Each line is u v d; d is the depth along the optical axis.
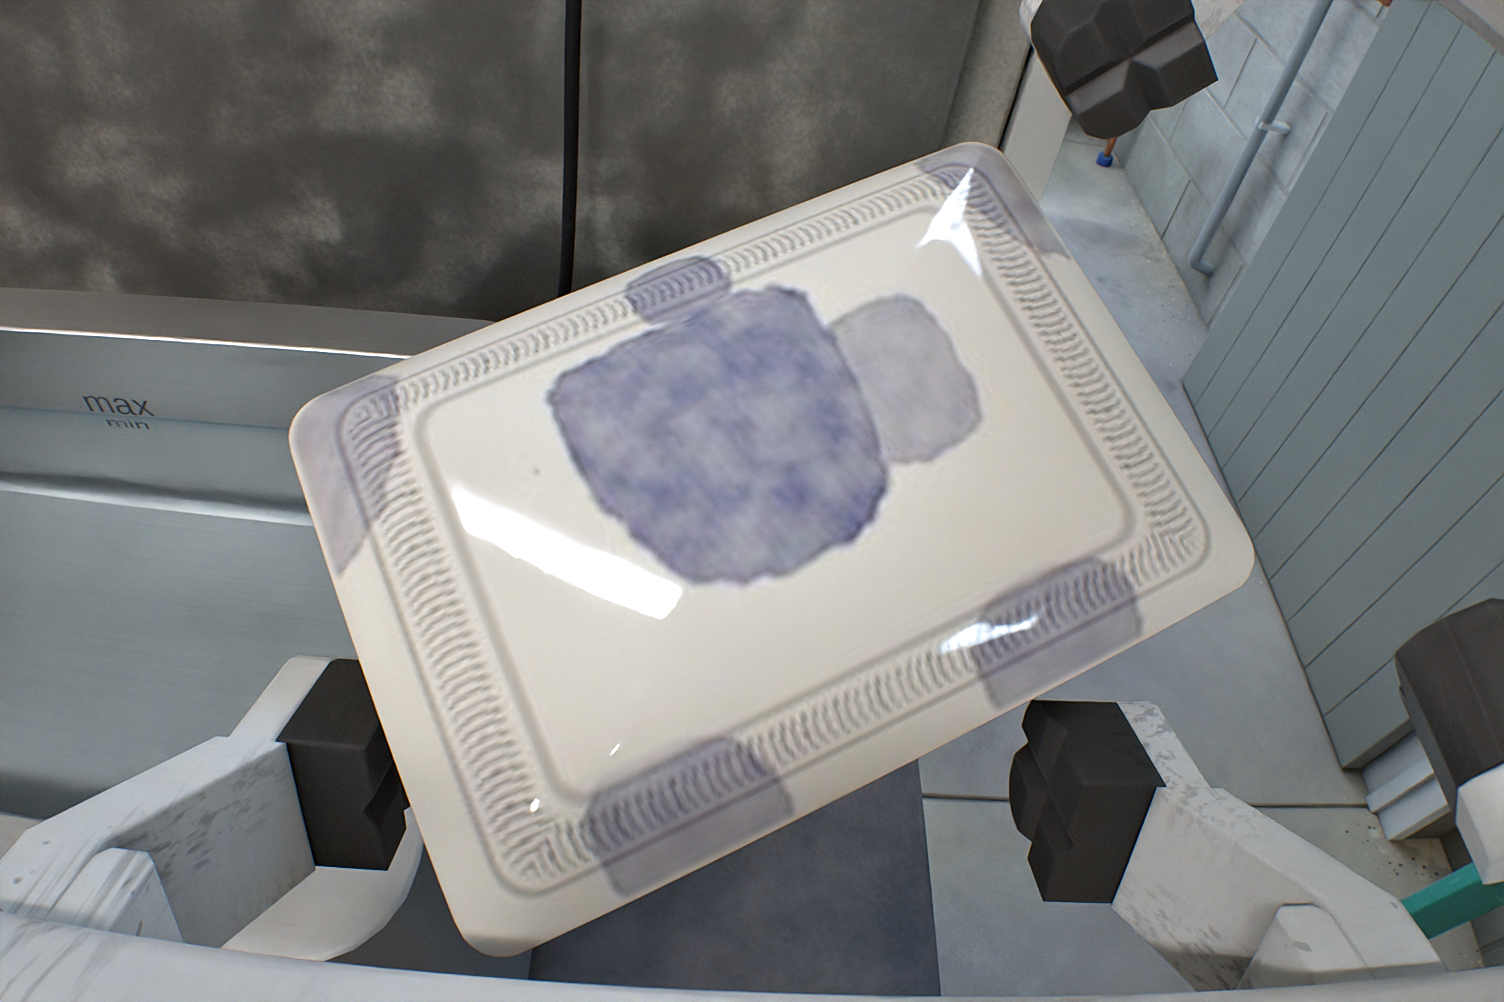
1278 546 1.610
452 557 0.083
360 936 0.149
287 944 0.146
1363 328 1.416
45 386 0.256
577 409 0.085
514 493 0.083
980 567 0.083
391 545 0.085
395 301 0.534
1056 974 1.139
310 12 0.401
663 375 0.086
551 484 0.083
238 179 0.469
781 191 0.476
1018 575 0.083
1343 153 1.476
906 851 0.371
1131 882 0.093
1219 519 0.090
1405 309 1.318
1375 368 1.382
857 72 0.425
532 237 0.499
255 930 0.147
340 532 0.087
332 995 0.052
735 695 0.079
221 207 0.482
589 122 0.447
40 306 0.245
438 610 0.082
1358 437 1.415
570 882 0.077
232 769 0.080
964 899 1.195
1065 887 0.095
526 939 0.078
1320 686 1.456
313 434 0.090
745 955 0.337
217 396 0.259
